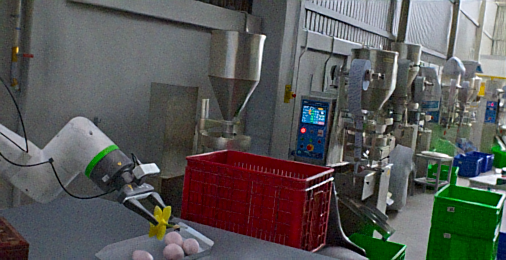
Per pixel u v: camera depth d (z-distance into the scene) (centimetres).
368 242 446.2
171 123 339.8
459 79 1038.5
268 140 506.0
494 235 375.2
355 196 416.5
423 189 811.4
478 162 992.4
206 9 424.2
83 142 139.3
